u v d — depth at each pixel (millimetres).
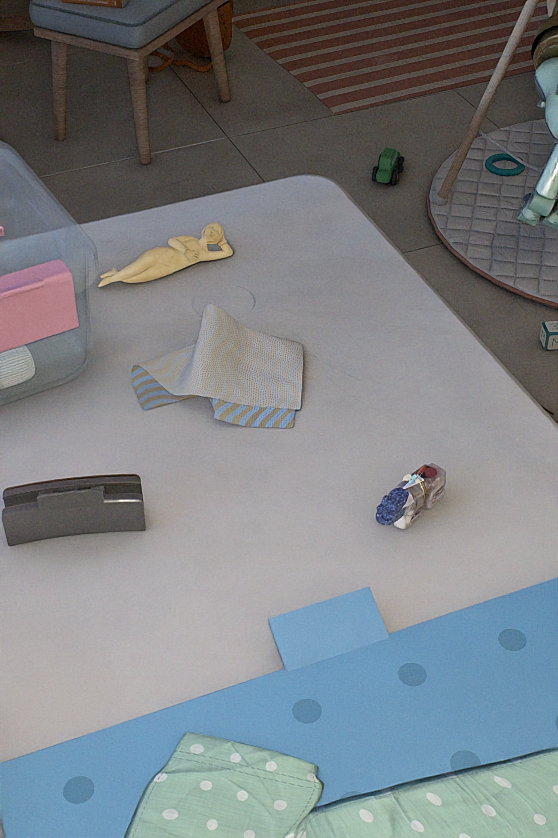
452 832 659
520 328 2266
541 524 849
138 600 801
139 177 2705
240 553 832
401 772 693
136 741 711
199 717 723
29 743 719
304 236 1132
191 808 672
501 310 2310
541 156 2710
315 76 3068
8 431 930
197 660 763
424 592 803
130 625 785
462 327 1023
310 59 3143
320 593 804
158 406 949
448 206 2554
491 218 2516
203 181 2688
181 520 856
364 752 703
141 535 845
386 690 736
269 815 669
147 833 663
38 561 828
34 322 880
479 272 2385
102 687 749
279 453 907
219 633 779
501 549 831
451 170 2474
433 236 2508
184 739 708
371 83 3034
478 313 2304
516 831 660
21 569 823
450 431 924
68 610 795
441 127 2864
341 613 768
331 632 762
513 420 932
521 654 755
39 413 945
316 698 732
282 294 1062
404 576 814
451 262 2435
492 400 951
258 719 721
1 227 920
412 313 1039
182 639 776
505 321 2283
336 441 917
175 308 1048
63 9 2586
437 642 763
